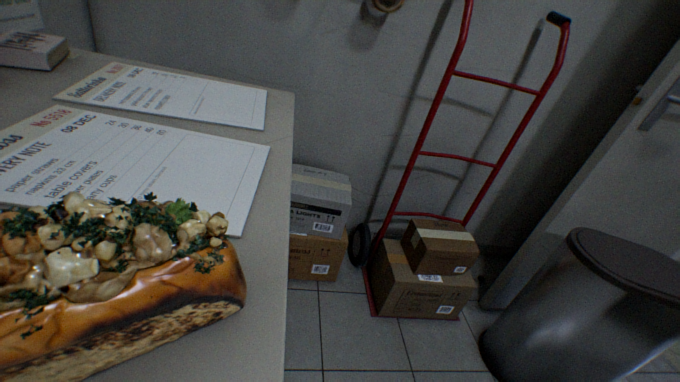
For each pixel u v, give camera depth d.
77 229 0.116
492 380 1.187
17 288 0.107
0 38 0.364
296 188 1.158
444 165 1.426
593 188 1.091
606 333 0.939
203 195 0.253
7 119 0.278
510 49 1.158
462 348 1.270
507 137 1.376
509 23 1.105
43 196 0.213
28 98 0.315
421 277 1.215
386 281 1.248
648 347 0.929
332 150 1.320
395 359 1.162
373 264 1.418
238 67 1.093
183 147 0.304
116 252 0.124
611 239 1.024
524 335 1.088
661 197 1.189
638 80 1.286
